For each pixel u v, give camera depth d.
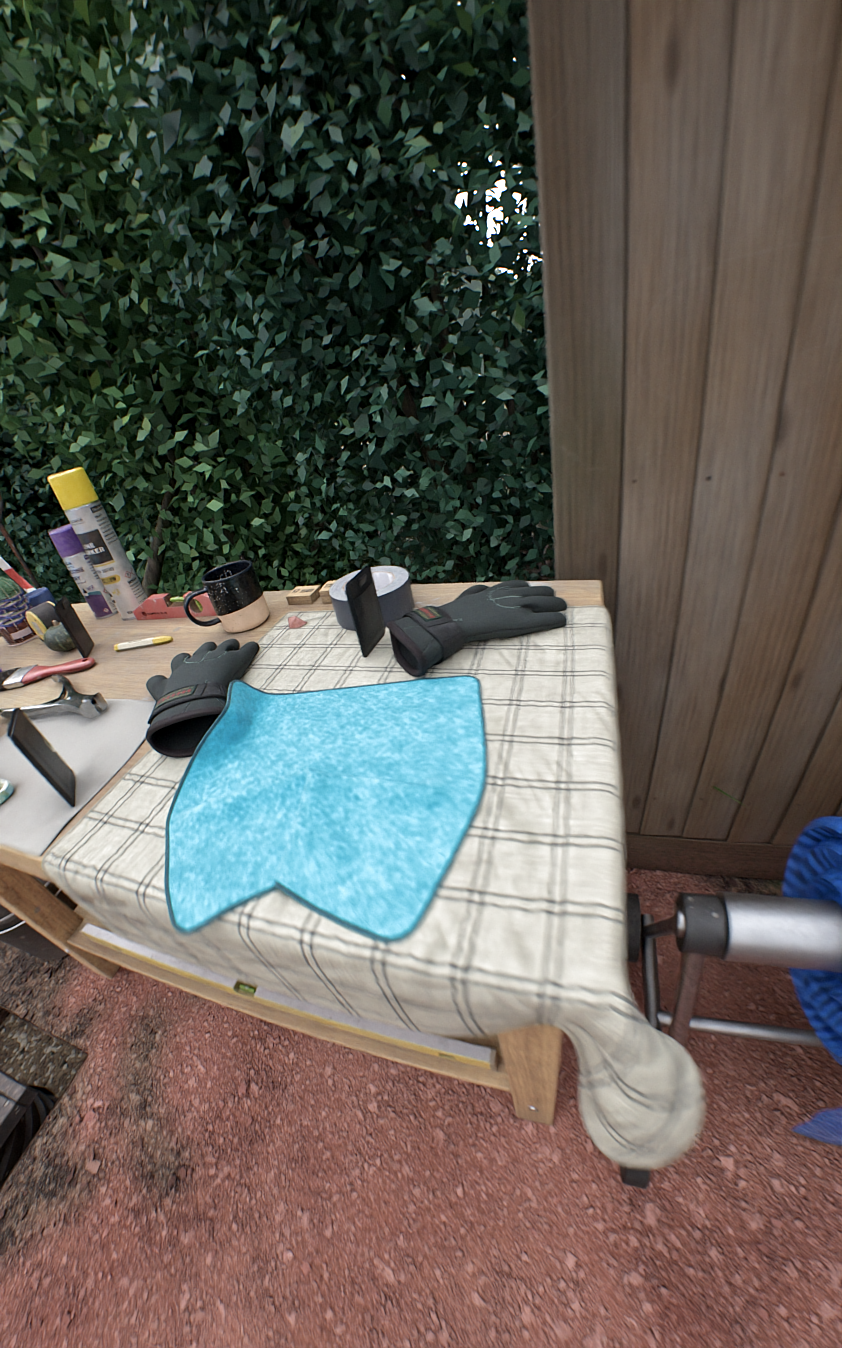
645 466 0.623
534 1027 0.414
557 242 0.496
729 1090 0.756
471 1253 0.637
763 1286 0.551
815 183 0.408
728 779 0.918
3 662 0.809
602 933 0.273
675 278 0.490
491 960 0.269
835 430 0.534
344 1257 0.648
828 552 0.617
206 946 0.360
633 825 1.074
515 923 0.289
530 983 0.256
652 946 0.911
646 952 0.904
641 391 0.569
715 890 1.082
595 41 0.384
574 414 0.607
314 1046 0.931
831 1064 0.752
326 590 0.752
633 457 0.620
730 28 0.358
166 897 0.336
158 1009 1.028
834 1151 0.654
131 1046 0.956
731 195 0.430
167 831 0.393
